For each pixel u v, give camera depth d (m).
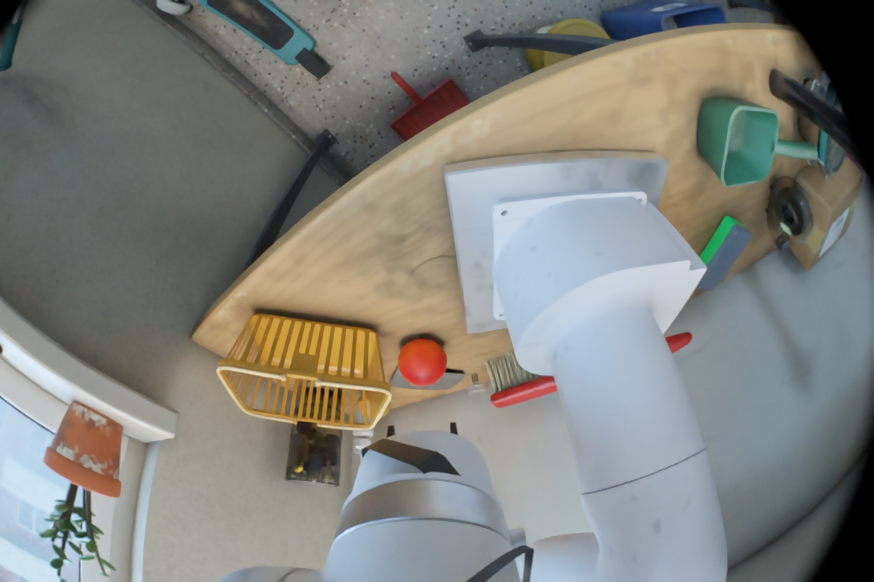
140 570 0.152
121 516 0.219
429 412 0.476
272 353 0.250
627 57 0.094
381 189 0.189
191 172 0.417
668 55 0.079
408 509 0.086
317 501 0.412
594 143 0.149
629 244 0.130
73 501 0.122
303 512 0.380
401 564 0.064
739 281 0.225
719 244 0.180
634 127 0.132
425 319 0.307
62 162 0.183
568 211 0.159
